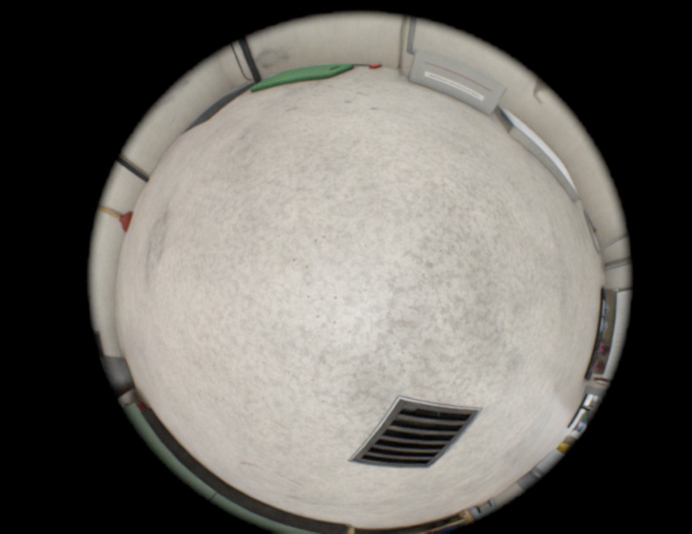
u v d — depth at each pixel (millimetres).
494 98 152
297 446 148
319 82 246
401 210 186
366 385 163
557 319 169
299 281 176
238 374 161
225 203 189
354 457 148
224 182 195
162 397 133
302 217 185
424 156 199
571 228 199
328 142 201
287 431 152
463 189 192
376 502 116
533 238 187
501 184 198
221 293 173
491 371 163
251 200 188
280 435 150
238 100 259
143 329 157
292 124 210
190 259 179
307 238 182
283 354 166
